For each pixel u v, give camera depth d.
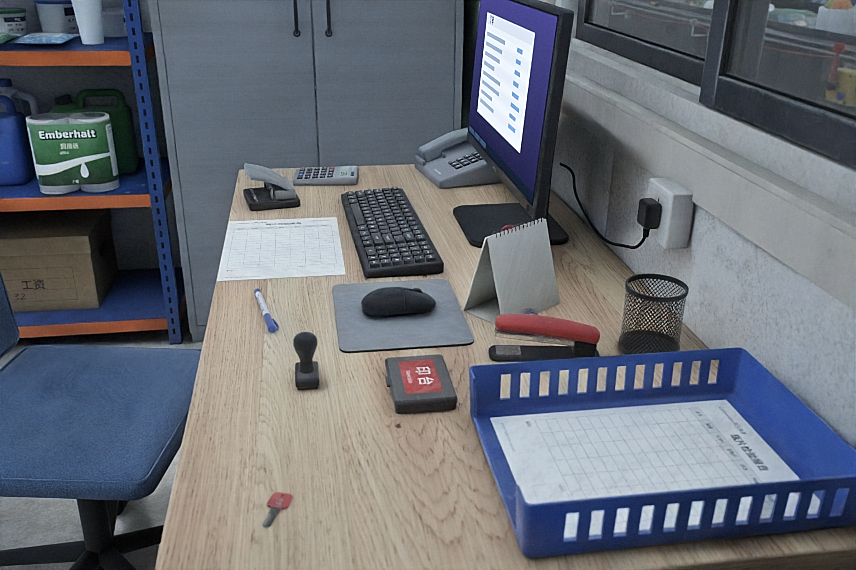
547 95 1.230
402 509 0.815
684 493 0.746
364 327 1.175
